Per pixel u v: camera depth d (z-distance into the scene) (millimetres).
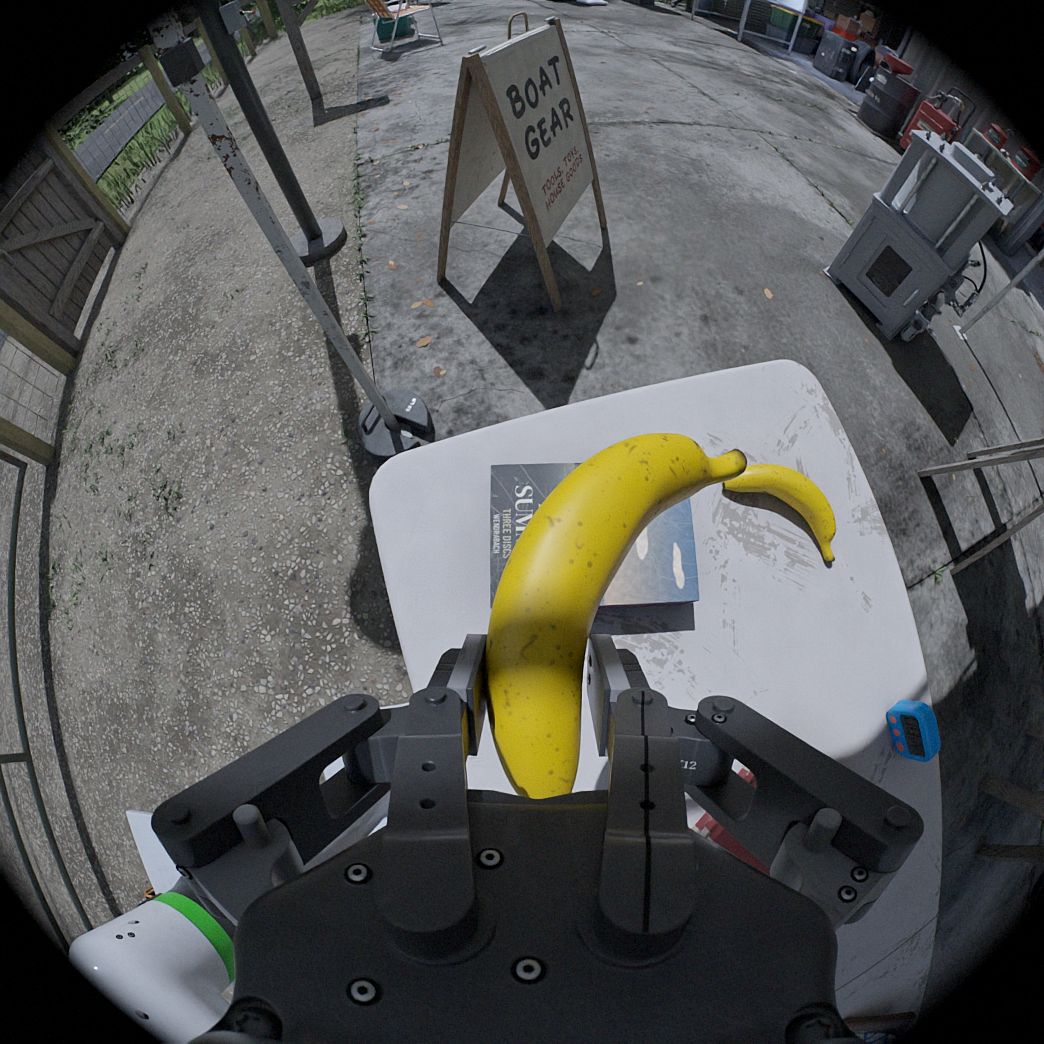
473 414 1295
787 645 404
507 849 54
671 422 468
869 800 51
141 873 884
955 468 1034
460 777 63
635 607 419
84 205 1305
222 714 1076
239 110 2329
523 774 111
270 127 927
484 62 615
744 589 420
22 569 1203
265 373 1372
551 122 926
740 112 1935
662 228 1515
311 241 1490
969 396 1323
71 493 1290
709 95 2003
